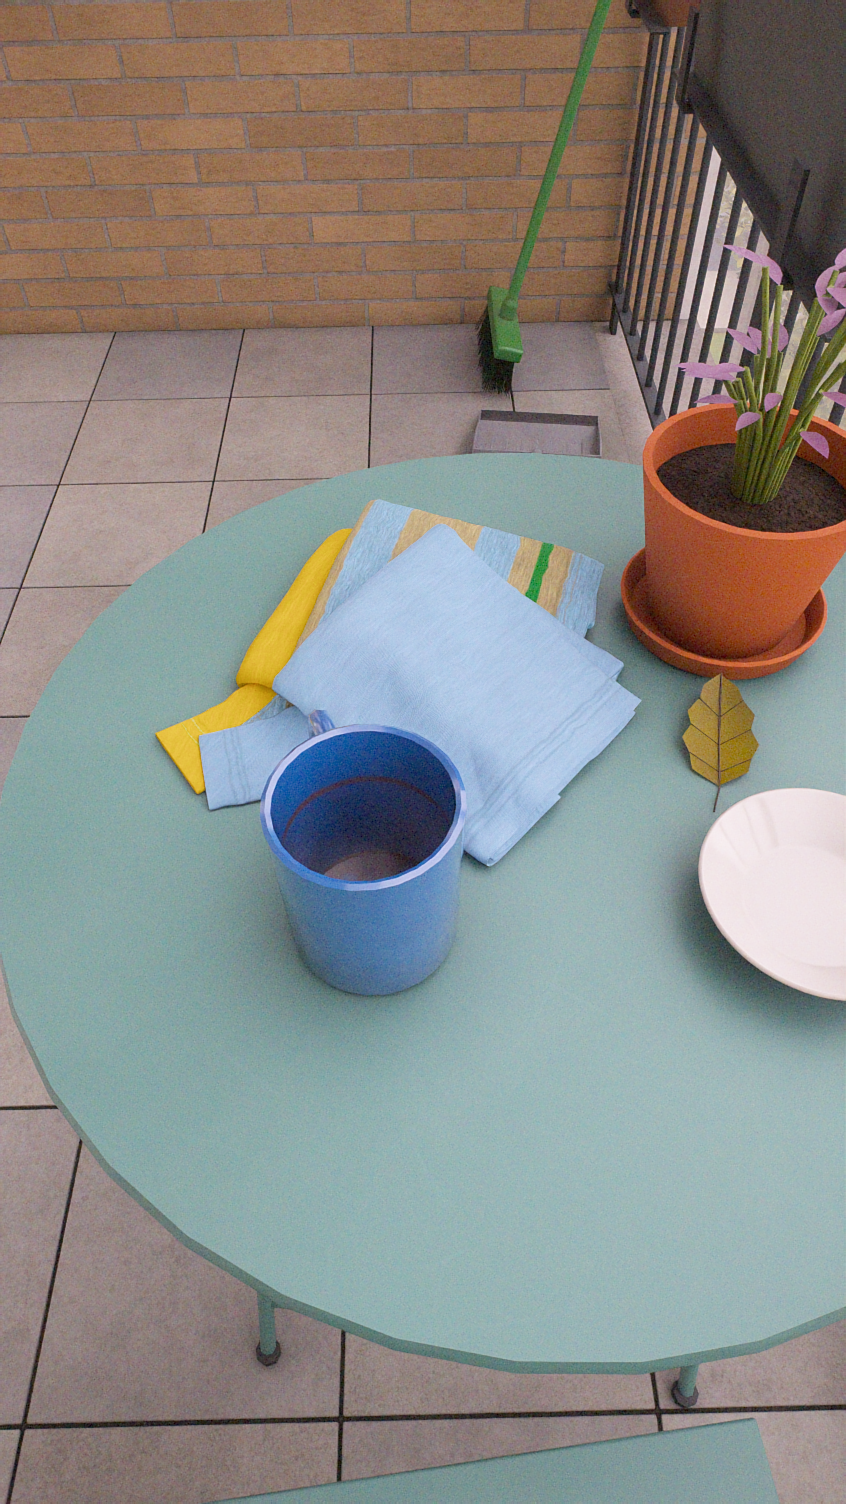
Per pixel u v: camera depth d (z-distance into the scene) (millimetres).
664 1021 413
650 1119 386
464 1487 508
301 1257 356
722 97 832
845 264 439
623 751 508
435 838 428
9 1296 975
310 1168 376
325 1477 878
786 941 427
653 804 486
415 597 514
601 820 480
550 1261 354
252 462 1896
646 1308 344
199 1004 420
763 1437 893
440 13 1780
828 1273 351
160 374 2113
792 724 518
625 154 1968
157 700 536
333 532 628
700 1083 395
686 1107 389
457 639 506
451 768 380
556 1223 363
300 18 1782
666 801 487
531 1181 372
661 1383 920
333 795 420
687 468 521
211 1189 372
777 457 470
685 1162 376
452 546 534
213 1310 965
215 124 1913
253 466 1887
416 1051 406
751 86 754
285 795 390
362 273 2143
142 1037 411
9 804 491
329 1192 371
